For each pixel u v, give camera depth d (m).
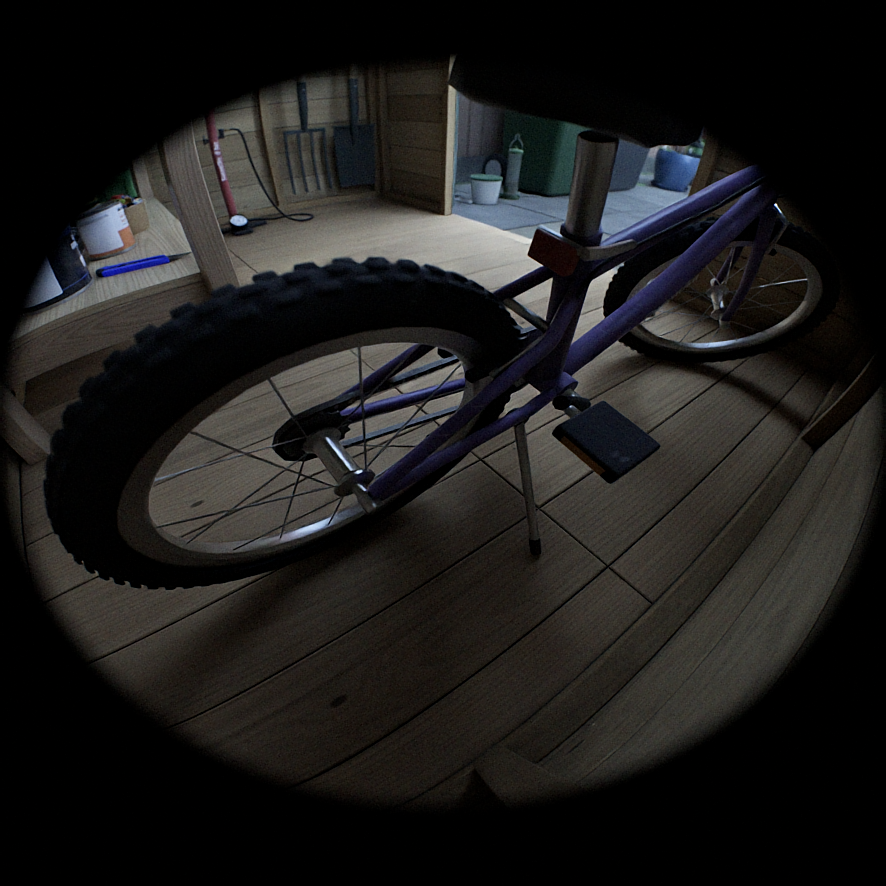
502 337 0.288
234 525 0.493
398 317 0.203
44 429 0.609
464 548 0.480
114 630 0.382
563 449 0.605
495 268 1.124
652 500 0.537
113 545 0.212
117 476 0.173
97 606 0.399
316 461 0.576
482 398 0.303
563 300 0.302
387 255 1.185
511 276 1.084
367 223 1.442
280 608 0.418
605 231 1.472
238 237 1.338
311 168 1.535
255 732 0.323
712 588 0.407
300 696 0.353
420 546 0.481
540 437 0.622
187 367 0.155
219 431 0.616
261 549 0.376
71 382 0.707
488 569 0.460
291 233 1.356
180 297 0.600
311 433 0.330
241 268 1.114
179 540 0.290
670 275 0.444
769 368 0.797
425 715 0.346
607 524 0.508
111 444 0.158
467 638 0.402
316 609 0.420
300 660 0.381
